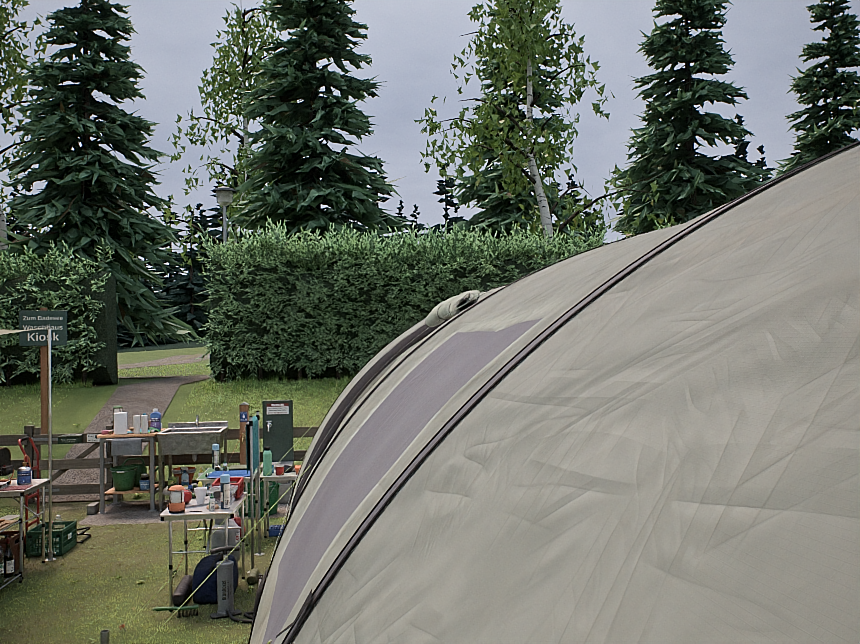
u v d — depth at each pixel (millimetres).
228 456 9705
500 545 717
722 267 924
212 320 14284
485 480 890
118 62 17996
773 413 544
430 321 4706
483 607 654
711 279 908
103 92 17942
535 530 683
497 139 18030
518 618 594
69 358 13629
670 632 437
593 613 517
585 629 511
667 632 439
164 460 9622
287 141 18533
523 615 591
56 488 9488
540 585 603
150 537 7648
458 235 15242
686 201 19911
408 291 14677
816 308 644
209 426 9582
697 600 438
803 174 1208
